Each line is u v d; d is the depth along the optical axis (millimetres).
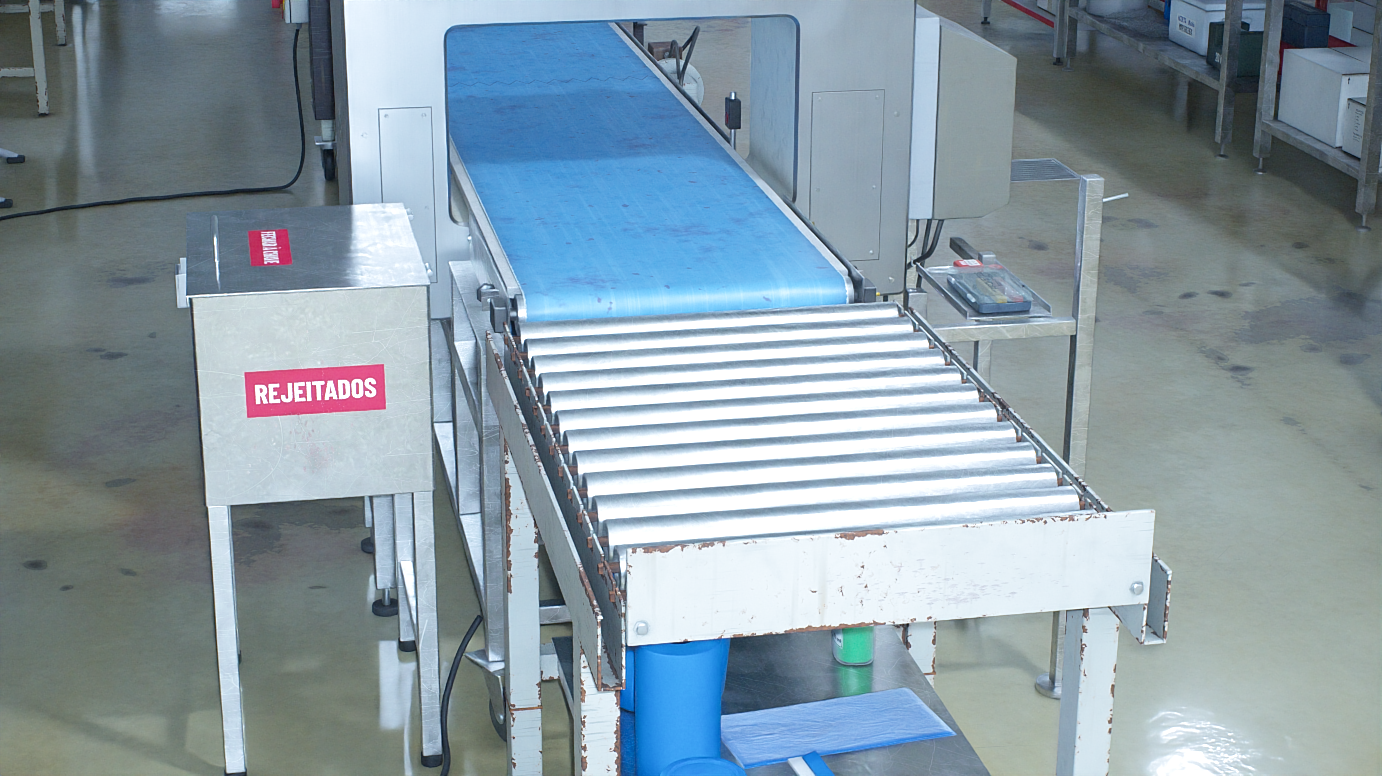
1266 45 7126
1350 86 6782
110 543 4457
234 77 8568
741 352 3229
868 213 4070
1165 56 7794
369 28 3797
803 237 3748
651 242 3716
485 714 3796
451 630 4097
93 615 4150
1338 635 4092
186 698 3846
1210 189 7062
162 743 3698
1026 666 3971
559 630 4099
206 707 3815
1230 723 3777
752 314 3381
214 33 9382
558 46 5251
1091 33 9458
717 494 2720
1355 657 4009
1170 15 8016
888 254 4105
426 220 3919
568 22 3861
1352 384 5363
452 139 4386
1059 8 8766
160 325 5747
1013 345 5625
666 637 2460
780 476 2801
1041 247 6445
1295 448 4968
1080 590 2540
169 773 3606
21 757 3652
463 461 3990
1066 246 6456
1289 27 7573
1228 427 5089
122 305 5902
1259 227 6652
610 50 5210
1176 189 7060
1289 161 7403
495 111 4615
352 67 3812
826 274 3550
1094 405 5220
